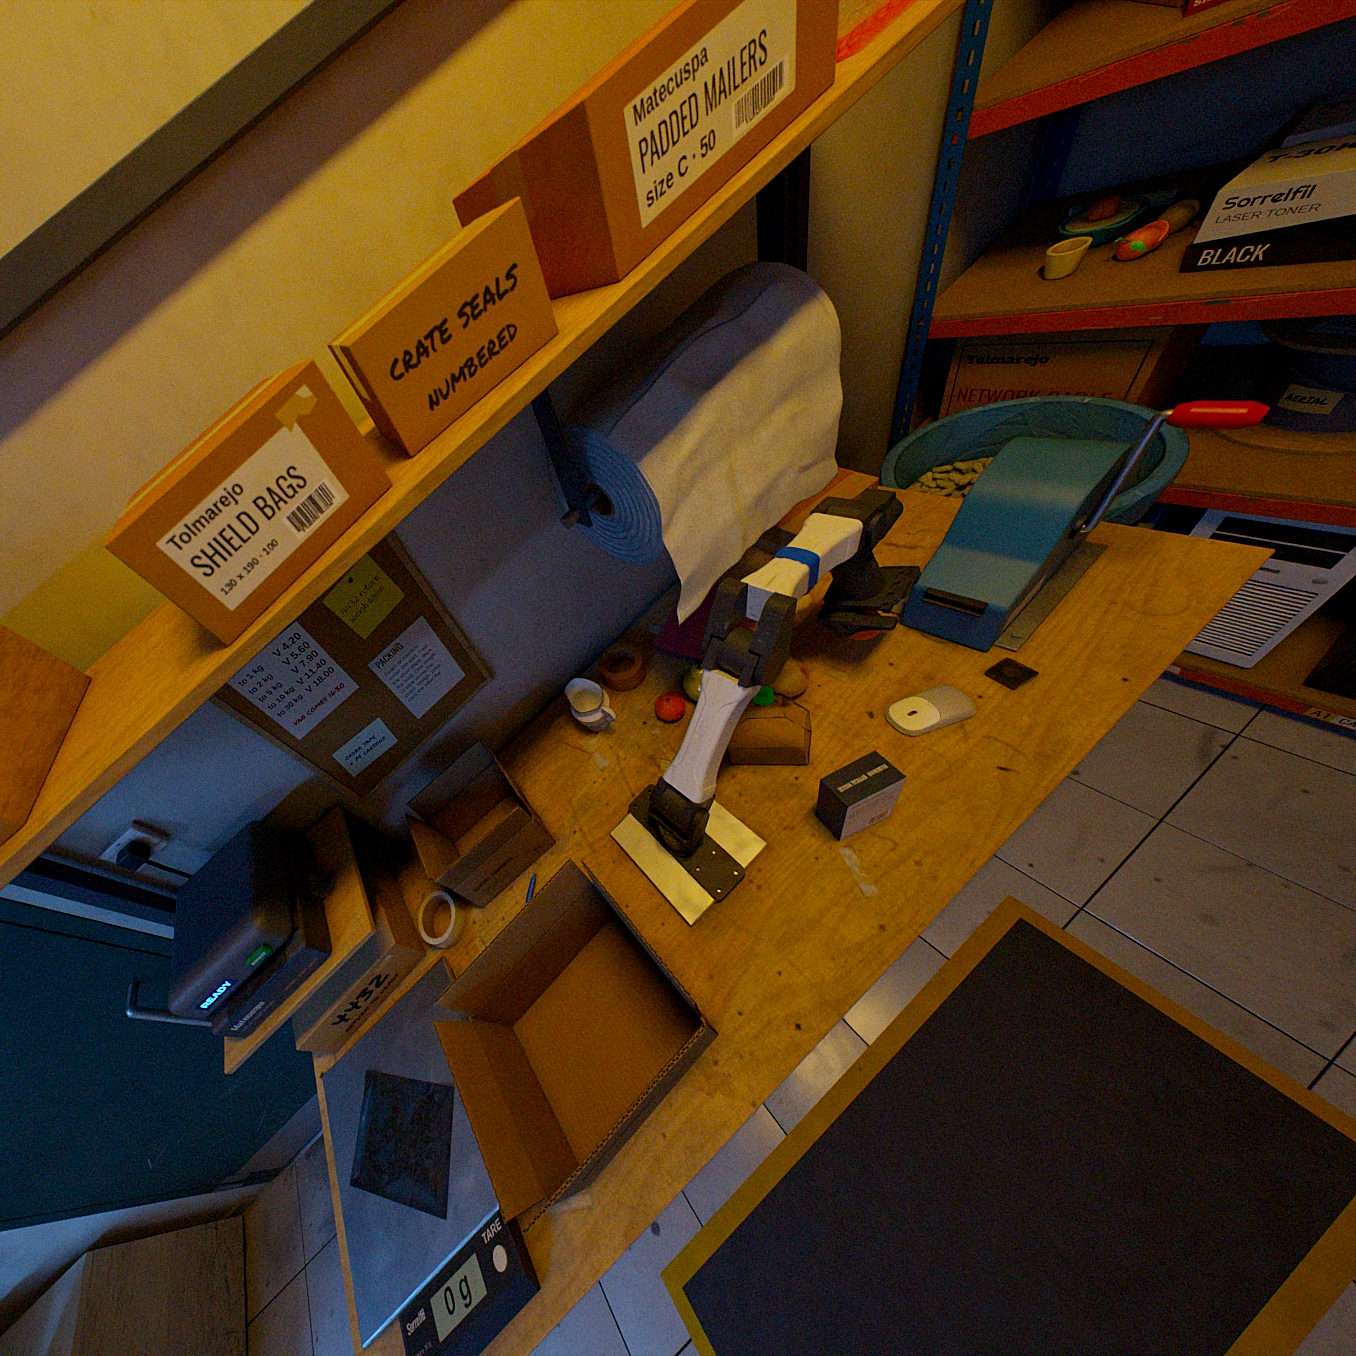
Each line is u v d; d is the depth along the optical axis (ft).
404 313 1.143
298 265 1.761
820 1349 2.928
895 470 3.591
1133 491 2.649
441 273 1.131
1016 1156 2.971
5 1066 2.751
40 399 1.590
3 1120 2.929
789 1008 1.995
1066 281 3.124
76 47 1.313
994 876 3.740
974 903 3.710
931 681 2.433
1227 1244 2.507
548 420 1.880
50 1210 3.551
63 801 1.155
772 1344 3.023
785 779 2.514
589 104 1.073
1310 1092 2.634
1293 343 2.711
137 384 1.692
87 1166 3.529
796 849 2.308
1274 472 2.887
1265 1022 2.823
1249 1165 2.596
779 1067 1.910
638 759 3.014
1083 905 3.432
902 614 2.688
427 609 2.717
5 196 1.368
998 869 3.751
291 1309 4.423
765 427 1.957
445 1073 2.379
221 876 2.405
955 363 3.780
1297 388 2.852
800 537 2.016
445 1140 2.212
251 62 1.394
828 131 2.613
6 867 1.138
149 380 1.703
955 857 2.005
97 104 1.373
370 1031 2.705
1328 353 2.612
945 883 1.975
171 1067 3.485
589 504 2.182
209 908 2.306
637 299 1.273
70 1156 3.385
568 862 2.025
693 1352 3.166
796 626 2.994
